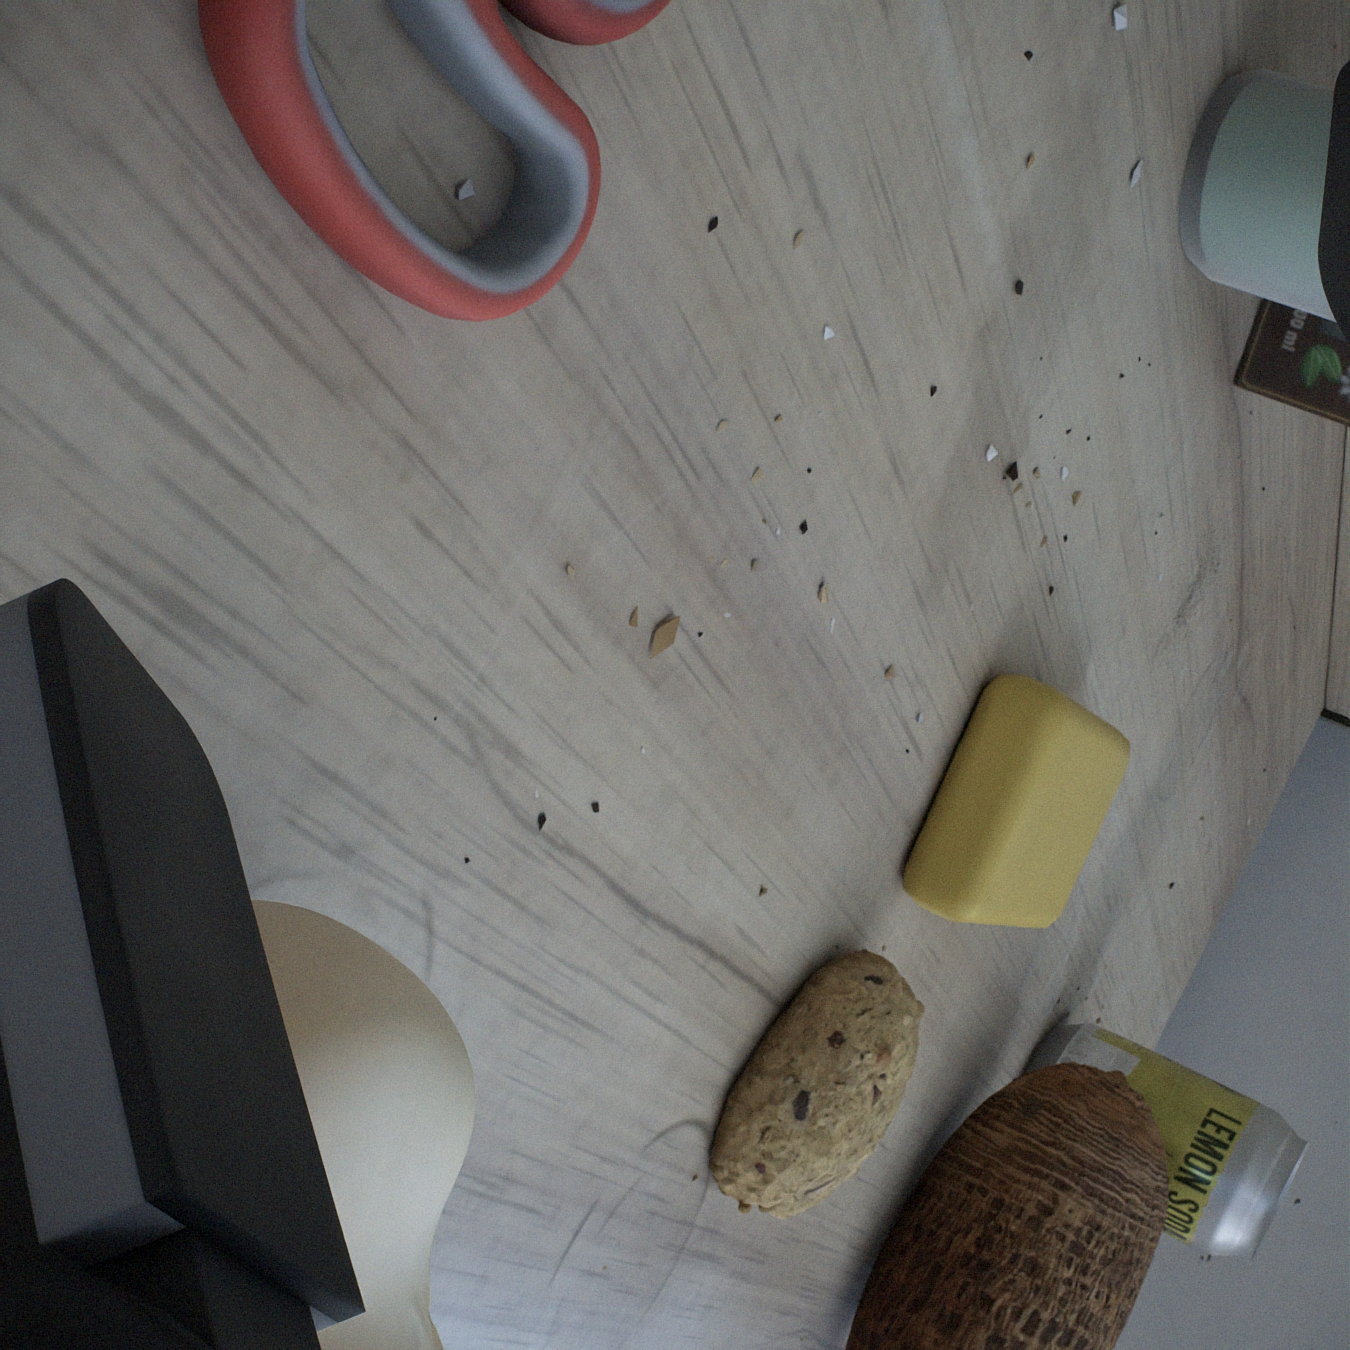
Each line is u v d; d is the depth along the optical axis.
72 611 0.092
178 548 0.202
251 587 0.216
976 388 0.393
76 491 0.185
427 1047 0.206
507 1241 0.361
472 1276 0.353
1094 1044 0.743
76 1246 0.073
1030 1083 0.644
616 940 0.348
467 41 0.192
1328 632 1.004
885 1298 0.622
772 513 0.331
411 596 0.245
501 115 0.207
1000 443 0.420
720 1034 0.419
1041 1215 0.607
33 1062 0.076
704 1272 0.484
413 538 0.240
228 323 0.194
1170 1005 1.054
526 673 0.280
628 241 0.255
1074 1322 0.603
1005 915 0.502
